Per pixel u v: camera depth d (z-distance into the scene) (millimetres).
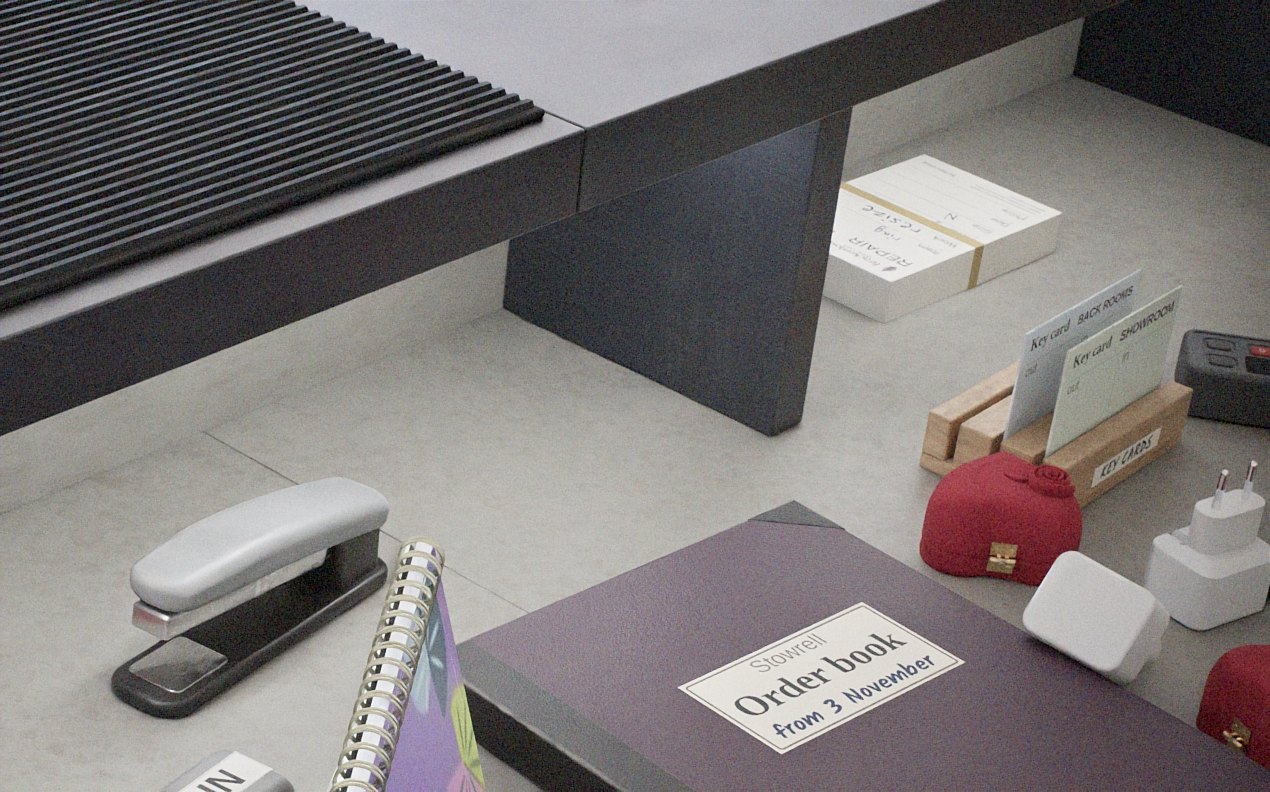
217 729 1110
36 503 1246
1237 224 1615
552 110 1101
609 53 1158
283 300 996
